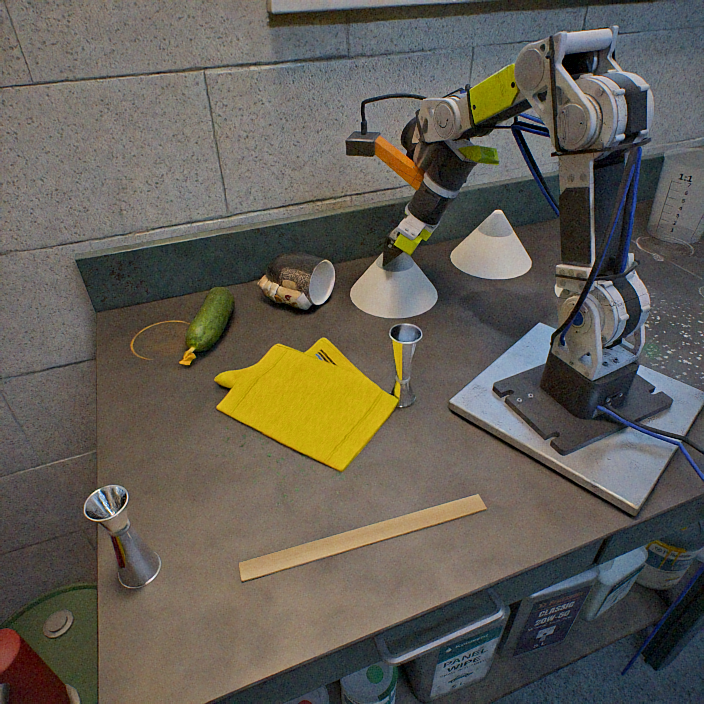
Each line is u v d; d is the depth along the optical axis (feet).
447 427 2.122
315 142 2.861
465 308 2.804
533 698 3.927
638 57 3.304
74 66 2.284
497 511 1.806
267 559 1.670
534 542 1.711
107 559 1.691
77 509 3.759
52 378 3.100
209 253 2.873
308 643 1.477
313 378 2.284
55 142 2.419
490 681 3.496
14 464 3.345
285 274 2.730
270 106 2.669
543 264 3.167
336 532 1.753
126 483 1.929
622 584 3.578
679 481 1.892
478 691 3.451
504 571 1.635
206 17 2.357
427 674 3.130
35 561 3.905
